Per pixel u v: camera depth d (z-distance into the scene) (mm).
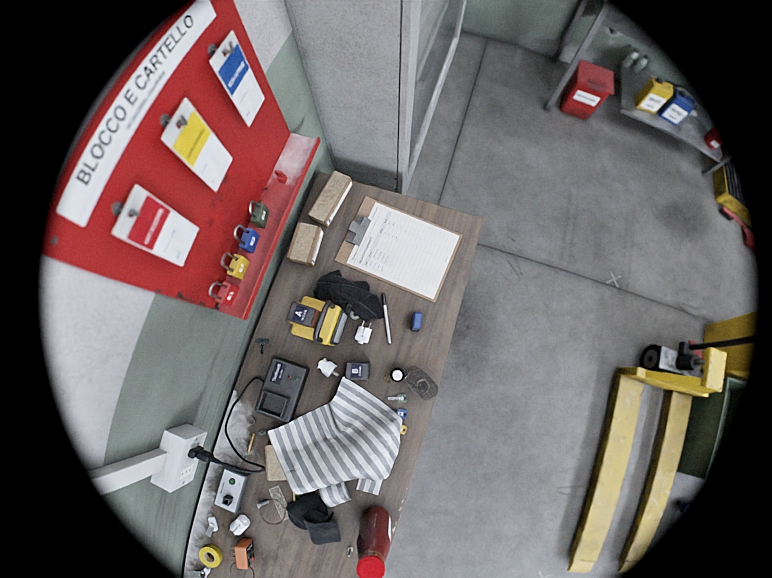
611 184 1986
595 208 1947
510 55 2194
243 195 638
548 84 2145
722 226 1955
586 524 1493
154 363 519
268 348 860
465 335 1772
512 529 1566
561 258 1874
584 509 1554
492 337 1773
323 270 906
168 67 356
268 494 783
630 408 1619
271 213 698
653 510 1499
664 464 1554
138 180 381
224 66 428
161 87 360
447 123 2050
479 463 1637
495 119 2065
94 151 300
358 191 957
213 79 446
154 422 551
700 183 2019
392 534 769
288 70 644
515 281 1840
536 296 1824
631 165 2023
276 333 868
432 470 1627
